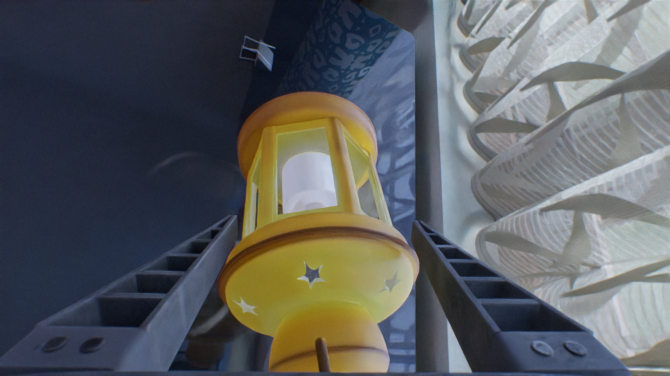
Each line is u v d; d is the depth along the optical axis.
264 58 0.440
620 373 0.074
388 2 0.934
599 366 0.074
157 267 0.113
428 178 0.527
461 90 0.613
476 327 0.093
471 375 0.062
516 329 0.100
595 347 0.080
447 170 0.512
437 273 0.127
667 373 0.267
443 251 0.135
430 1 0.703
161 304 0.089
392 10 0.887
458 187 0.509
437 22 0.667
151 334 0.082
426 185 0.526
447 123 0.556
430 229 0.153
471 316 0.097
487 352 0.087
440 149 0.523
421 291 0.464
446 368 0.387
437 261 0.127
